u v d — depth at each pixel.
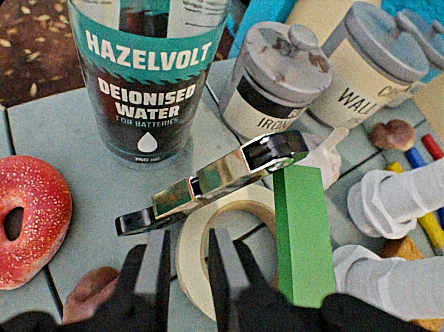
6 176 0.147
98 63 0.101
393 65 0.207
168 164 0.218
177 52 0.097
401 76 0.214
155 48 0.092
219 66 0.291
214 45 0.113
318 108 0.289
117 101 0.121
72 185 0.185
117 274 0.155
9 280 0.131
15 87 0.599
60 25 0.732
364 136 0.325
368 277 0.165
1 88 0.584
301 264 0.117
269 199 0.207
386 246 0.250
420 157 0.331
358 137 0.319
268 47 0.195
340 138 0.204
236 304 0.058
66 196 0.164
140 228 0.163
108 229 0.180
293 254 0.118
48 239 0.147
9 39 0.651
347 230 0.250
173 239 0.193
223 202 0.193
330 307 0.050
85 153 0.198
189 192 0.134
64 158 0.191
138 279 0.059
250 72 0.190
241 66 0.201
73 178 0.187
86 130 0.206
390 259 0.165
